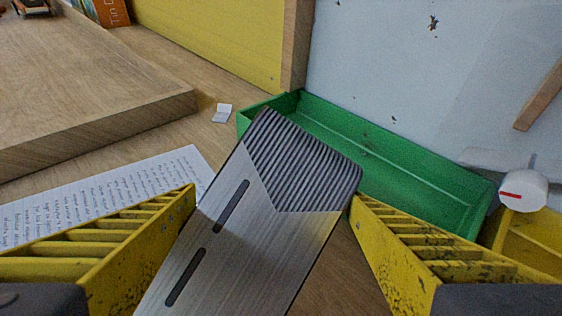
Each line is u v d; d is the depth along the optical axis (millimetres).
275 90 451
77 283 66
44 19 655
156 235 107
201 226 134
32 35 567
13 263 74
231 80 498
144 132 355
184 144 343
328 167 148
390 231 104
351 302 209
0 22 613
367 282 223
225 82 490
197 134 361
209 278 132
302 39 332
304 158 145
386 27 274
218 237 135
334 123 372
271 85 453
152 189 281
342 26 307
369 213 123
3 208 249
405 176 319
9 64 455
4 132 318
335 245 247
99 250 85
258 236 137
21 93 387
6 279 75
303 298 209
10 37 548
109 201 265
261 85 472
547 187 189
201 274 132
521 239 261
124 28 682
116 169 299
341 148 351
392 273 98
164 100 353
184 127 371
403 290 90
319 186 145
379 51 290
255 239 137
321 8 315
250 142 143
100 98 394
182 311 129
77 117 353
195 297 130
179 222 134
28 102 371
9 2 691
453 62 247
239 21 437
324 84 363
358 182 149
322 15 319
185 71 513
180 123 378
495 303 66
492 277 85
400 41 271
